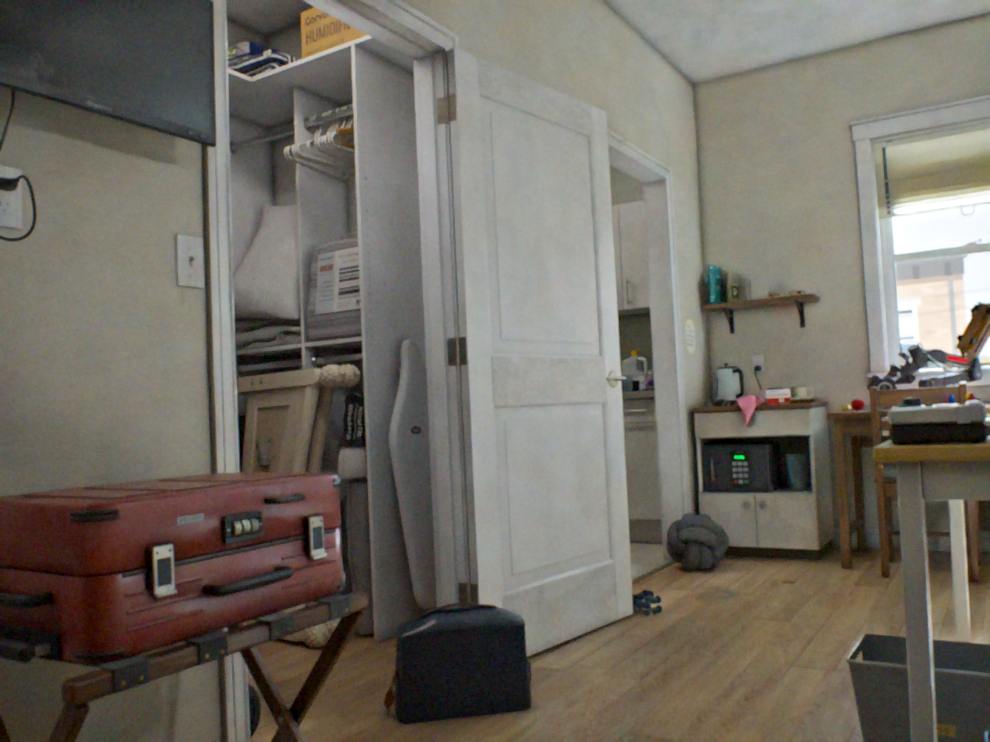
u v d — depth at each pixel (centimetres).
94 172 164.5
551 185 304.9
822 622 304.3
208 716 179.2
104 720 158.8
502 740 210.2
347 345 353.3
